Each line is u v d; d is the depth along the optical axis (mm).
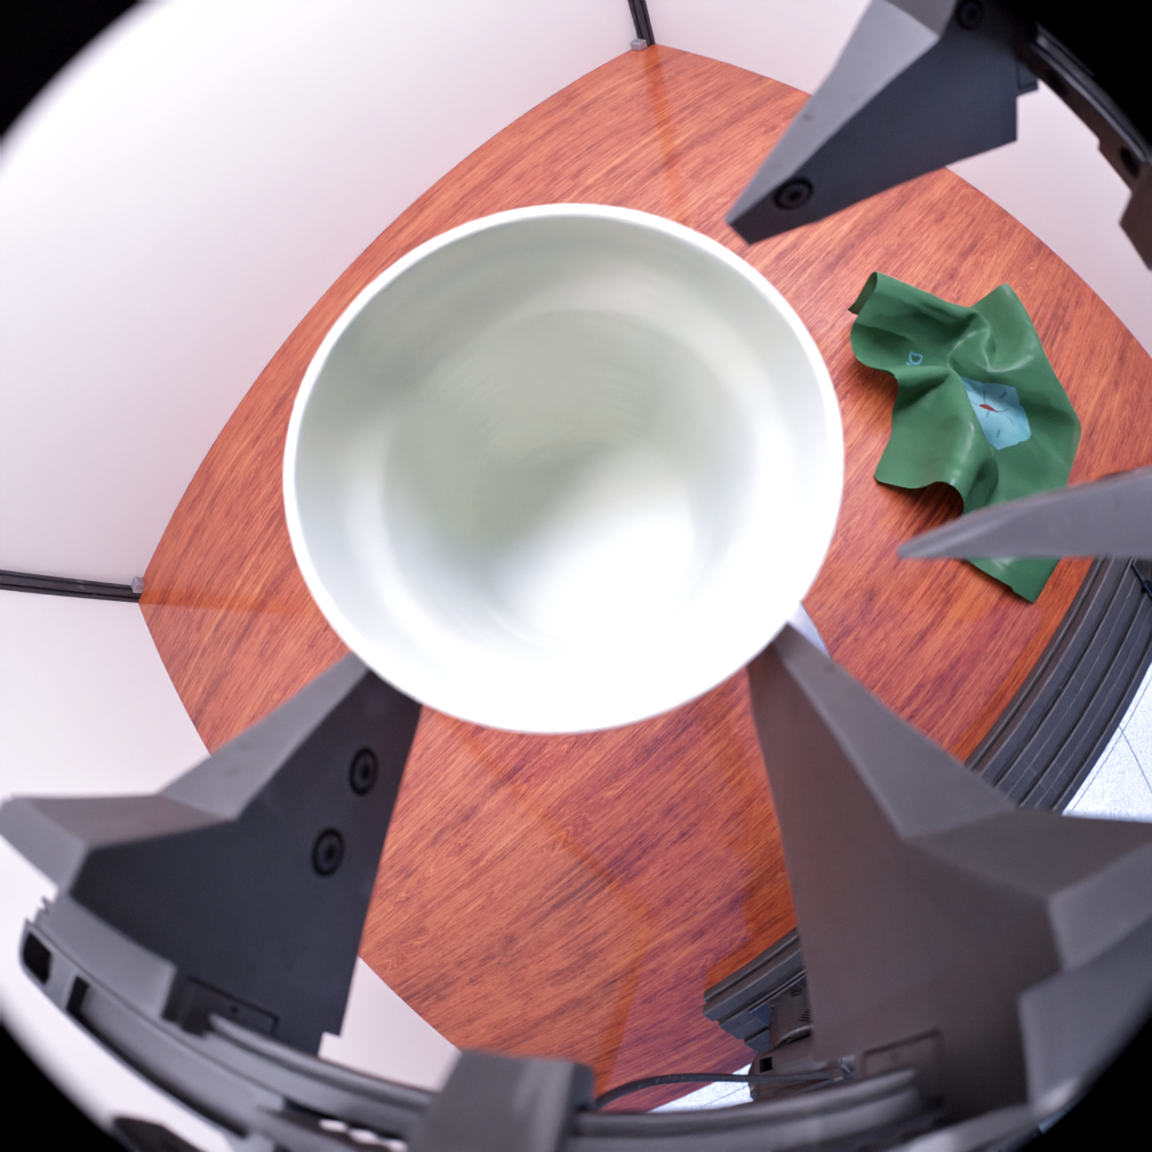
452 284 79
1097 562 320
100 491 482
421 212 555
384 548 86
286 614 539
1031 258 357
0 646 338
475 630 97
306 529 68
